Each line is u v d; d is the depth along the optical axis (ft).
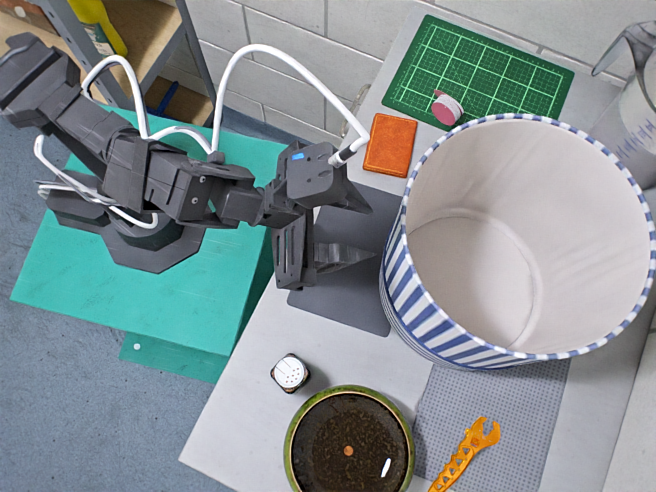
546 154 2.196
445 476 2.509
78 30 3.516
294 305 2.766
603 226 2.173
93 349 5.599
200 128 3.581
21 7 4.347
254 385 2.656
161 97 6.075
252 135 6.357
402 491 2.315
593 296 2.198
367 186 2.971
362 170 3.014
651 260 1.859
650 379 2.521
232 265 3.295
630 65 3.090
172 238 3.255
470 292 2.777
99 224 3.285
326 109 5.176
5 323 5.673
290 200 1.578
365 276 2.815
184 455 2.554
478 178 2.532
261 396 2.640
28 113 1.924
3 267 5.861
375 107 3.138
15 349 5.591
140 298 3.229
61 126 1.880
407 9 3.499
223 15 4.499
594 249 2.262
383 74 3.207
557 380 2.664
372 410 2.554
